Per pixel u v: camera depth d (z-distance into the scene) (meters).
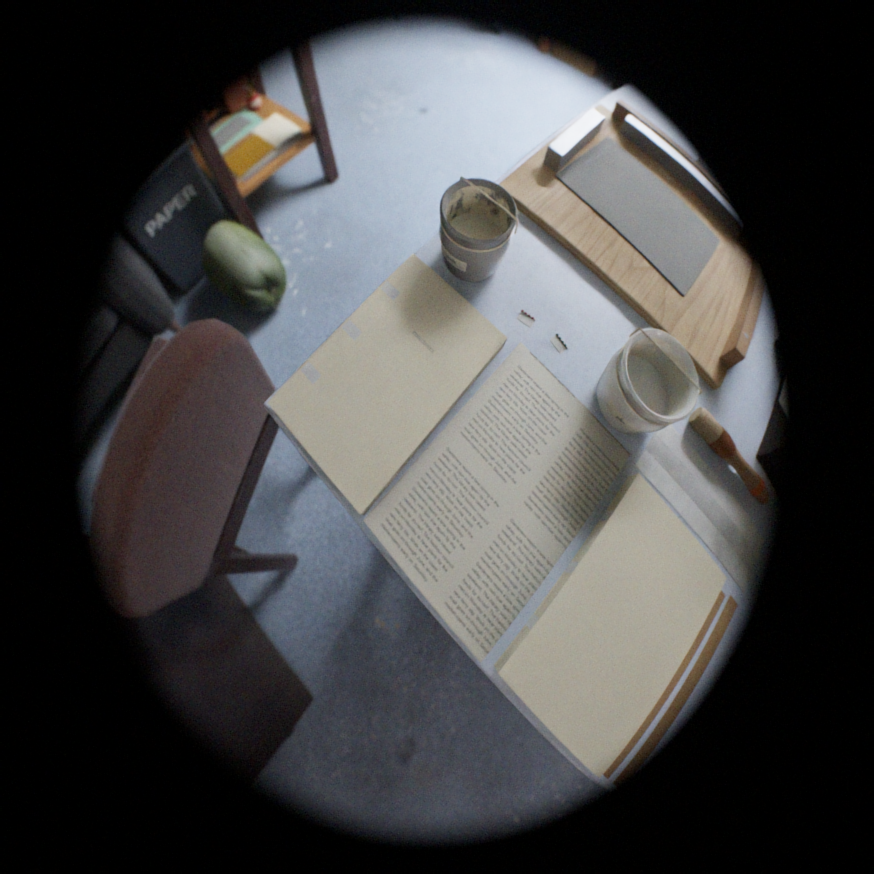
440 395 0.323
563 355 0.352
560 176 0.401
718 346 0.345
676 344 0.285
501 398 0.336
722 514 0.309
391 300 0.349
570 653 0.264
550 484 0.315
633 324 0.363
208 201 1.147
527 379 0.341
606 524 0.291
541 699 0.255
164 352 0.403
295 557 1.047
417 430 0.314
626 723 0.248
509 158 1.525
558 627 0.270
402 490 0.313
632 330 0.361
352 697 0.968
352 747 0.929
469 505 0.310
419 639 1.014
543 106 1.651
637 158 0.421
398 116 1.605
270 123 1.276
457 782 0.904
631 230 0.381
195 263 1.269
